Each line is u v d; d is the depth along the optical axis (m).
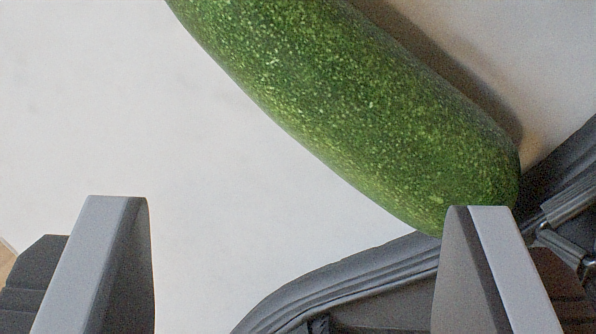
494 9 0.273
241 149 0.311
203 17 0.241
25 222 0.343
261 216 0.325
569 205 0.242
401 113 0.246
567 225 0.271
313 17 0.241
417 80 0.251
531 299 0.078
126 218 0.090
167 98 0.305
